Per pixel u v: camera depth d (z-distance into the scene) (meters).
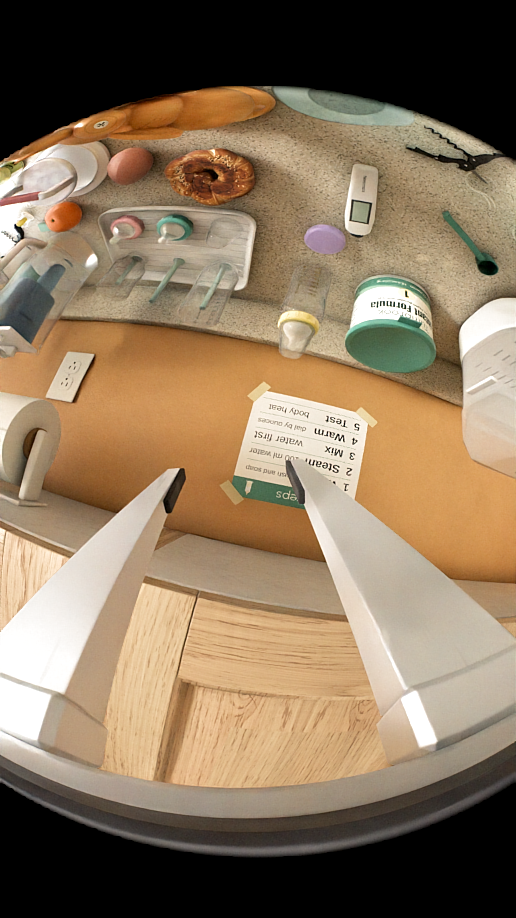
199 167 0.192
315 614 0.182
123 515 0.085
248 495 0.497
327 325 0.536
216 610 0.169
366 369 0.538
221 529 0.491
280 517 0.500
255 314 0.529
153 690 0.156
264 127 0.126
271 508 0.501
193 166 0.190
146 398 0.512
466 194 0.152
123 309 0.514
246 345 0.539
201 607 0.169
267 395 0.523
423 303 0.362
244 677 0.163
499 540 0.524
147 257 0.419
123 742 0.143
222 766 0.146
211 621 0.168
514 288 0.272
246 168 0.195
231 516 0.495
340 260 0.371
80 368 0.504
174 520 0.487
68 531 0.233
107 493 0.485
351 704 0.170
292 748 0.154
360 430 0.526
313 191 0.239
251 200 0.274
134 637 0.162
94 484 0.485
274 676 0.164
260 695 0.165
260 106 0.065
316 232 0.308
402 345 0.386
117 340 0.524
